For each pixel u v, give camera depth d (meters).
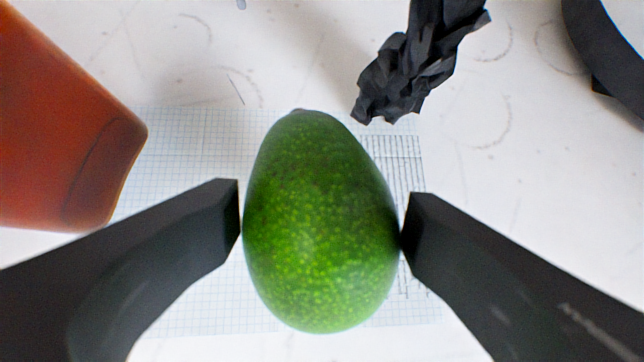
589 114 0.246
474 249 0.072
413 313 0.183
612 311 0.053
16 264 0.053
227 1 0.245
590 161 0.232
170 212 0.076
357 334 0.177
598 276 0.203
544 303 0.054
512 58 0.257
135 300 0.064
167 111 0.209
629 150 0.239
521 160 0.226
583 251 0.208
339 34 0.246
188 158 0.200
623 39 0.209
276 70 0.229
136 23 0.230
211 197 0.086
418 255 0.091
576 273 0.202
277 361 0.168
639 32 0.199
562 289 0.058
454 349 0.180
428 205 0.092
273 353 0.169
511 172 0.222
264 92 0.222
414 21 0.123
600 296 0.056
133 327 0.064
